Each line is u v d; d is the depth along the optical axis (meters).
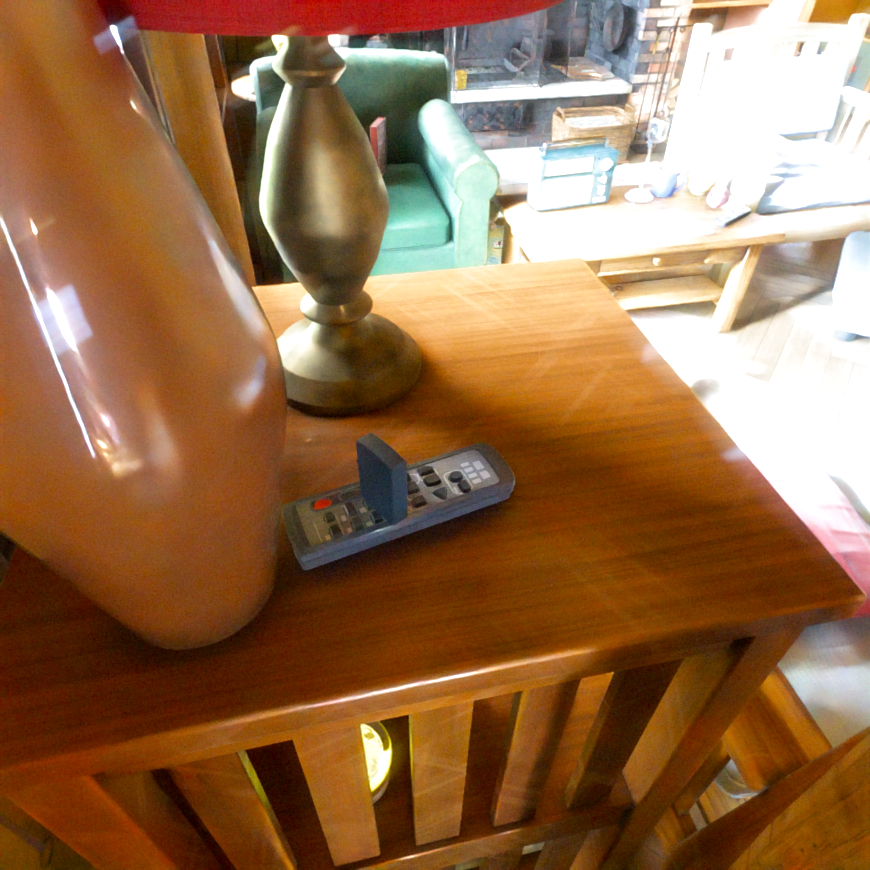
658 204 2.359
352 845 0.618
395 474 0.386
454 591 0.410
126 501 0.248
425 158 2.652
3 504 0.243
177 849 0.522
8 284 0.201
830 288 2.738
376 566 0.424
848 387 2.214
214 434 0.257
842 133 4.319
